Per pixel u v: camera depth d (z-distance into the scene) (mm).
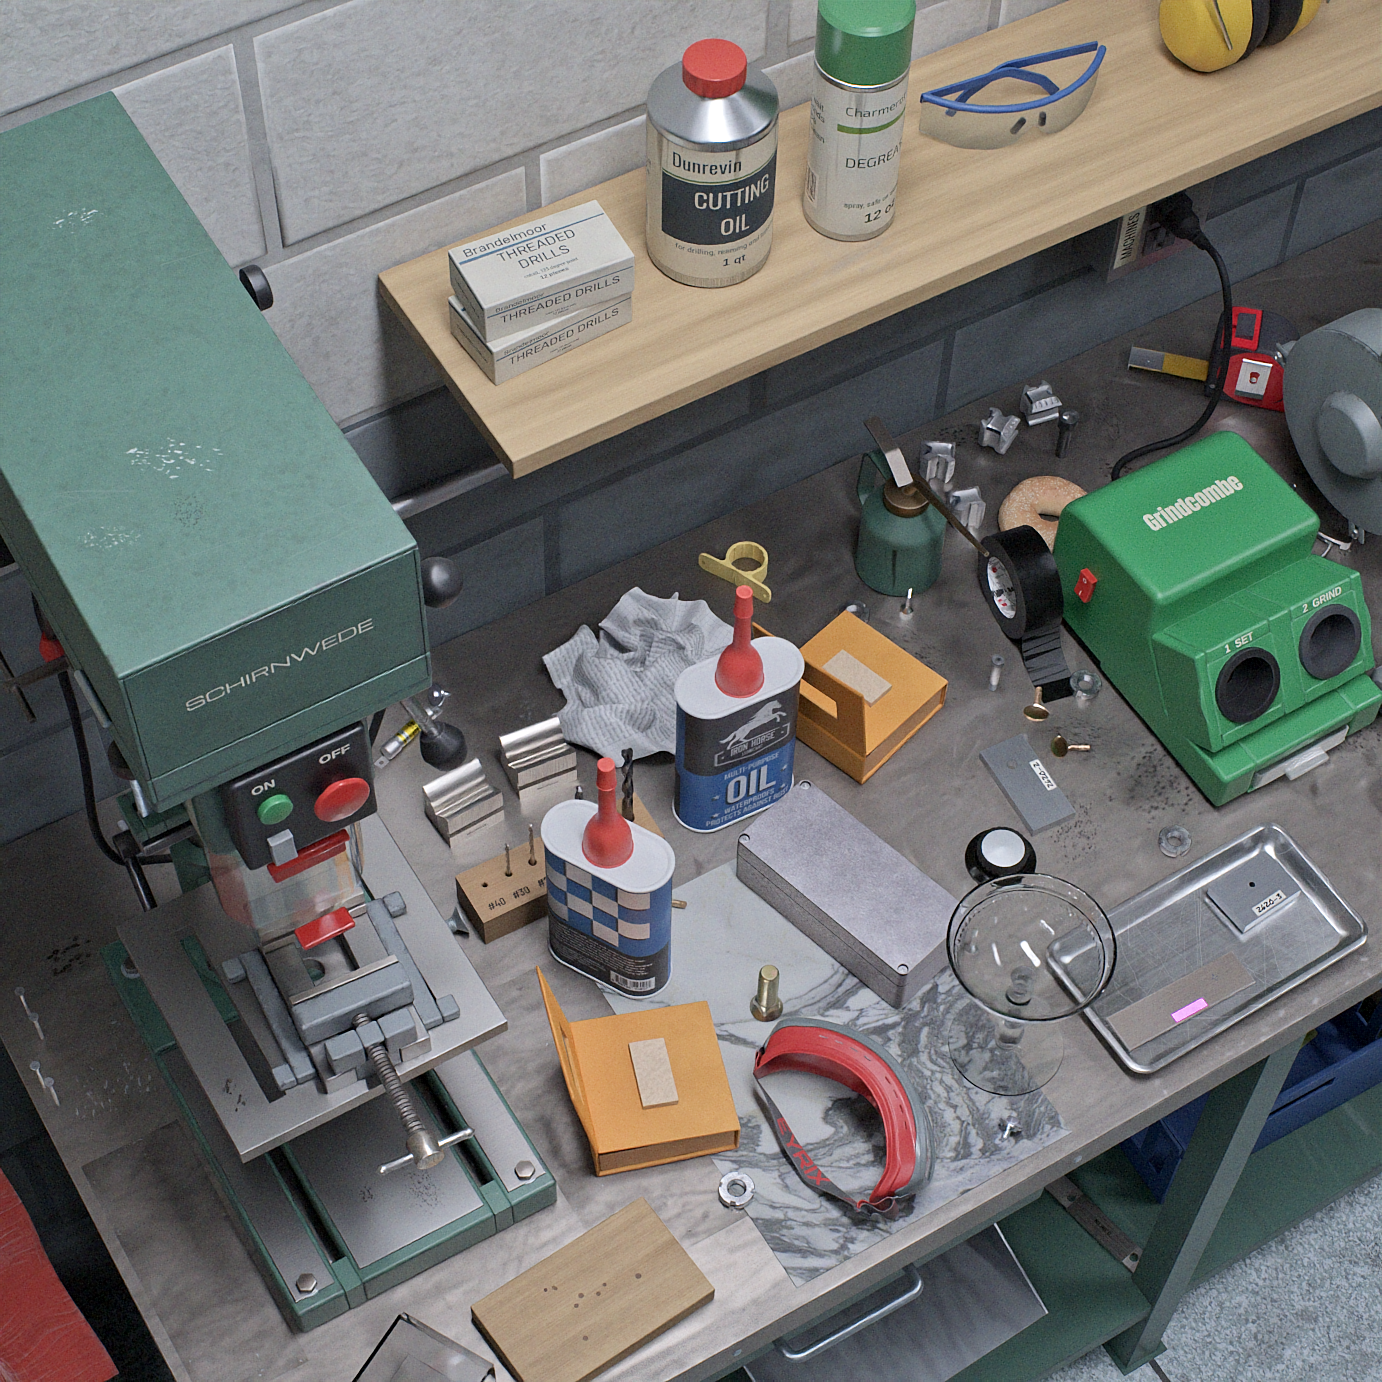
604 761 1799
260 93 1643
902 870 2002
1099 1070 1970
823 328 1799
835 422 2283
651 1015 1946
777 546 2256
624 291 1761
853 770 2107
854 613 2216
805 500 2286
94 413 1394
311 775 1451
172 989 1761
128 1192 1897
